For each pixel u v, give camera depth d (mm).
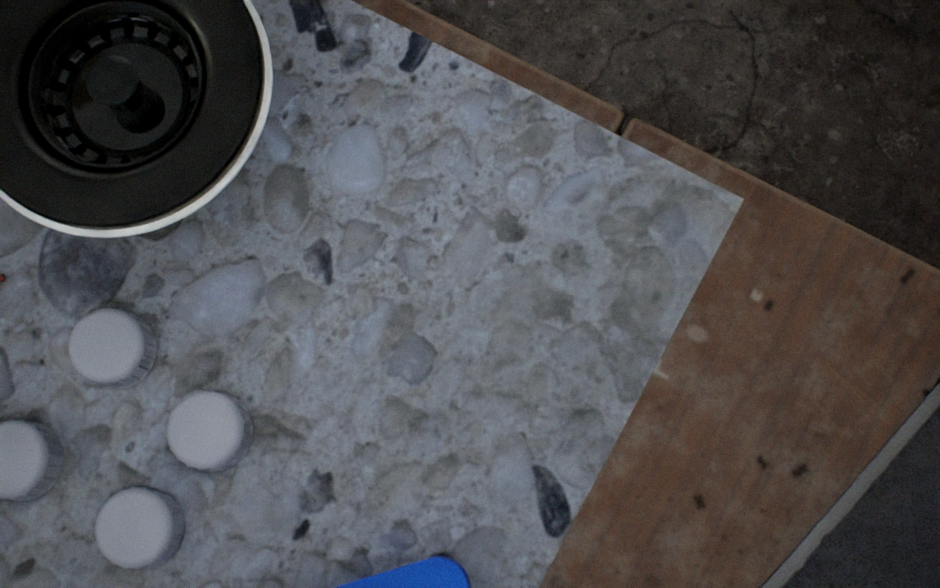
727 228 493
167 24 466
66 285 499
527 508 476
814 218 493
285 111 509
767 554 470
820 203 1361
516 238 496
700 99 1389
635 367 484
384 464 481
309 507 479
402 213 499
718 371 483
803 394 480
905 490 470
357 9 517
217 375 490
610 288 490
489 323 490
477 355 487
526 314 490
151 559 462
